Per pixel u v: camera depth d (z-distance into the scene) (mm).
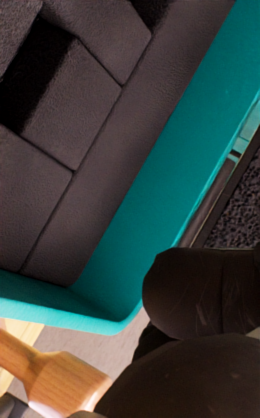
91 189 373
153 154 414
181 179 407
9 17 259
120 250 409
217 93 410
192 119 411
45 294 342
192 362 82
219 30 416
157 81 379
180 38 378
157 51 364
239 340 87
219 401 77
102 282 408
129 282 404
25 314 291
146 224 408
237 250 164
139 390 82
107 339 1852
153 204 409
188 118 412
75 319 335
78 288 406
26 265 353
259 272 158
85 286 407
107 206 398
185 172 407
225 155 404
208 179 402
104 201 392
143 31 343
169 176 409
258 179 408
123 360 1830
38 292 335
